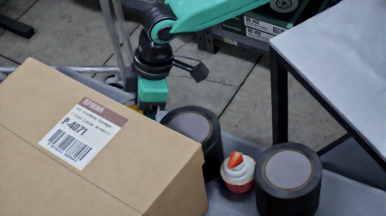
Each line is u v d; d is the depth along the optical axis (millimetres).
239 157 1053
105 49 2773
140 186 904
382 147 1183
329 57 1405
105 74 2652
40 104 1072
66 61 2759
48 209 899
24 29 2923
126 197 893
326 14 1516
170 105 2451
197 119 1107
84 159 963
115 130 998
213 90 2469
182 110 1130
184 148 944
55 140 1003
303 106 2314
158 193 889
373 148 1198
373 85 1313
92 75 2662
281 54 1454
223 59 2591
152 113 1056
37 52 2841
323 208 1019
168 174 912
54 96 1081
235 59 2577
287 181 968
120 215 870
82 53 2780
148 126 992
